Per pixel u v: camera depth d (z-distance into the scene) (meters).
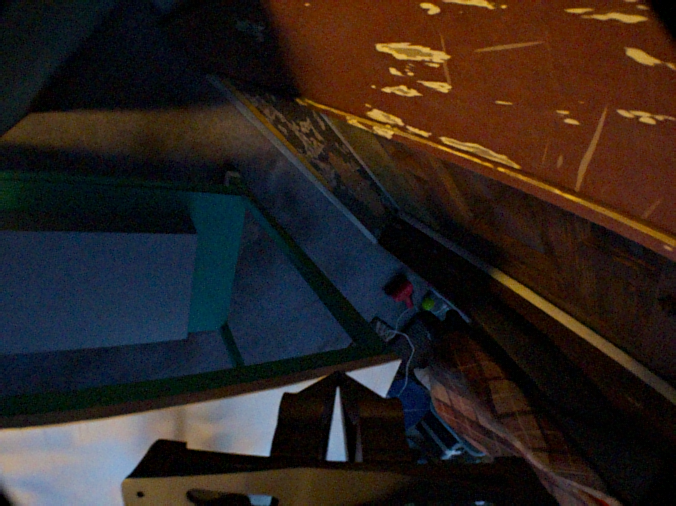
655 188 0.125
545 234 0.699
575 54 0.108
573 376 0.819
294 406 0.148
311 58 0.297
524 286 1.058
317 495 0.105
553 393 0.819
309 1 0.213
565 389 0.800
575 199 0.173
